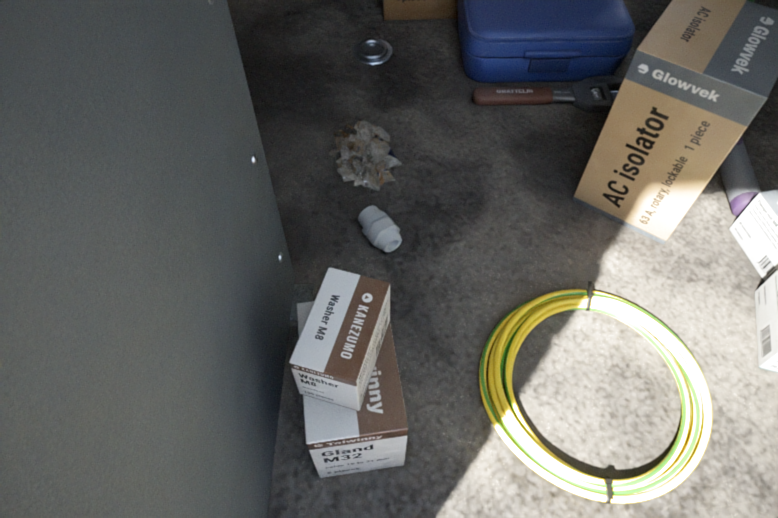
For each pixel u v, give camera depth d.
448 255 0.589
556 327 0.542
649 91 0.487
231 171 0.335
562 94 0.711
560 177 0.649
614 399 0.503
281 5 0.836
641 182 0.557
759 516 0.450
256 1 0.842
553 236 0.603
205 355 0.290
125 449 0.202
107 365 0.188
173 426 0.247
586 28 0.684
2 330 0.136
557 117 0.705
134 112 0.206
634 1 0.845
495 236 0.602
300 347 0.361
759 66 0.456
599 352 0.528
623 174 0.563
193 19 0.267
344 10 0.830
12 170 0.140
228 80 0.327
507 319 0.536
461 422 0.491
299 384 0.384
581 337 0.537
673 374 0.503
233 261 0.341
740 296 0.562
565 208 0.624
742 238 0.591
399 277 0.573
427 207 0.624
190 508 0.270
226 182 0.325
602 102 0.700
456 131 0.690
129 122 0.202
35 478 0.150
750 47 0.469
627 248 0.594
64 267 0.162
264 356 0.430
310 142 0.679
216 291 0.307
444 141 0.681
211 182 0.297
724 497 0.458
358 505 0.453
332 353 0.359
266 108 0.712
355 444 0.399
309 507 0.452
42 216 0.152
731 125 0.466
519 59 0.702
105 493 0.188
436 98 0.723
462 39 0.730
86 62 0.173
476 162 0.662
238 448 0.357
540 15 0.698
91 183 0.177
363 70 0.754
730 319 0.548
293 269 0.578
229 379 0.335
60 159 0.160
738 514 0.451
